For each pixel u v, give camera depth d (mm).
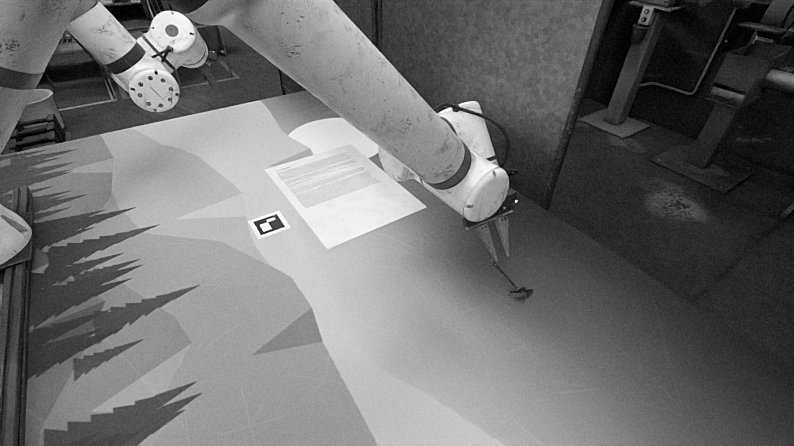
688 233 2123
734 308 1731
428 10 1374
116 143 1305
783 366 720
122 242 937
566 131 1078
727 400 668
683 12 2778
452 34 1319
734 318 1689
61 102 3259
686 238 2091
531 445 606
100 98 3339
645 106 3200
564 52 1016
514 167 1297
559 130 1108
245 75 3840
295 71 391
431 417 636
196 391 660
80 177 1146
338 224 1006
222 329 756
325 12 366
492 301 823
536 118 1158
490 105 1289
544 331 768
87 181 1131
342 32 385
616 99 3022
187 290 828
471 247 950
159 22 963
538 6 1031
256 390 664
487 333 762
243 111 1520
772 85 1859
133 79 855
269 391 663
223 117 1475
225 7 310
